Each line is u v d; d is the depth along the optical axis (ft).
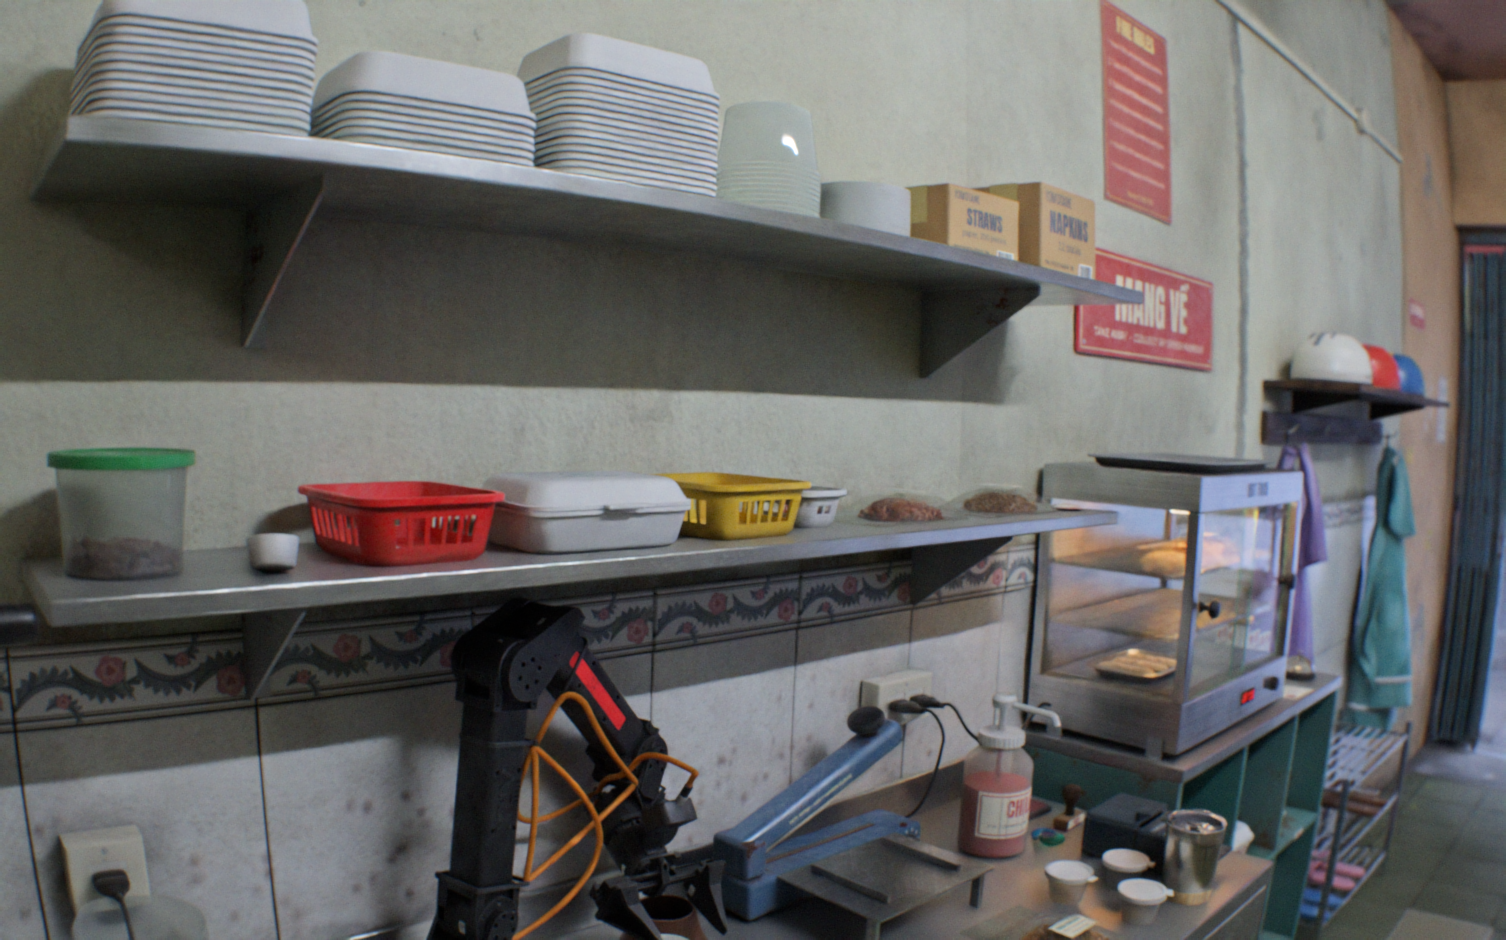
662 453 4.373
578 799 4.084
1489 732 15.415
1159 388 7.172
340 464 3.478
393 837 3.693
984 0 5.581
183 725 3.162
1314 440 9.371
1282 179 8.695
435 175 2.738
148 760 3.084
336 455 3.466
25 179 2.684
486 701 3.407
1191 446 7.592
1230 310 7.957
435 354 3.678
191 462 2.692
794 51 4.667
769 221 3.527
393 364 3.576
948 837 5.316
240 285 3.190
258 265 3.062
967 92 5.517
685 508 3.614
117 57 2.291
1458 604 14.788
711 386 4.512
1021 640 6.229
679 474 4.287
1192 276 7.448
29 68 2.636
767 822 4.455
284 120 2.626
